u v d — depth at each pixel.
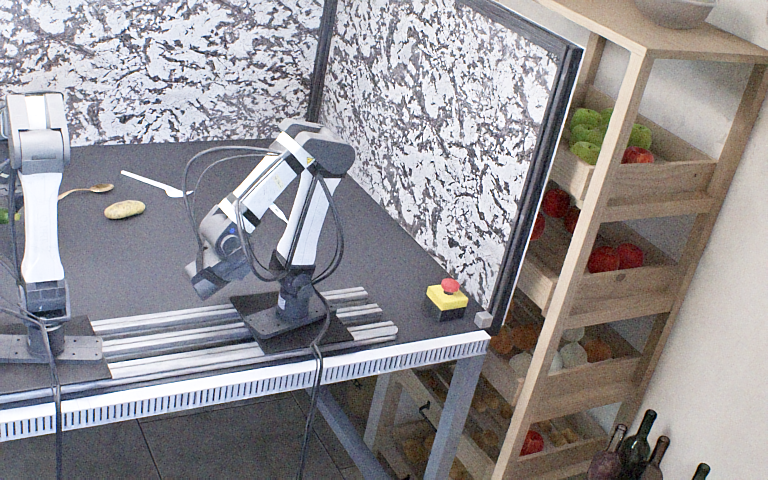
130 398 1.559
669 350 2.225
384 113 2.356
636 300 2.103
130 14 2.282
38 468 2.554
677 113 2.139
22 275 1.506
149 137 2.490
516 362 2.170
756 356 1.990
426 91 2.173
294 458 2.805
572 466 2.389
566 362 2.248
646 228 2.262
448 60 2.080
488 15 1.886
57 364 1.540
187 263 1.980
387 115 2.344
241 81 2.540
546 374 2.048
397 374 2.583
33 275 1.476
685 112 2.116
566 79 1.705
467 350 1.934
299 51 2.580
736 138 1.947
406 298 2.023
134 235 2.043
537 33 1.756
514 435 2.129
